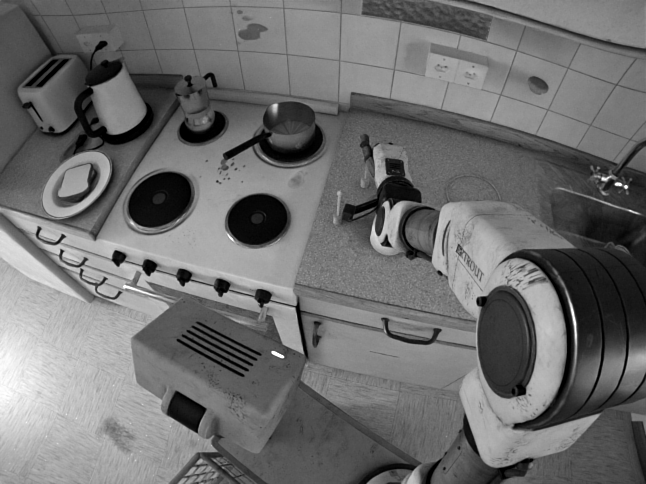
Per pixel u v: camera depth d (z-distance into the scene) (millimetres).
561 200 963
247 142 912
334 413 690
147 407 1457
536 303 166
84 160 965
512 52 782
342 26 863
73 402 1437
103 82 852
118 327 1644
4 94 943
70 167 956
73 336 1607
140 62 1087
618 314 148
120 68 875
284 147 978
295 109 1030
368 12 728
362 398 1501
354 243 841
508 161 977
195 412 309
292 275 832
